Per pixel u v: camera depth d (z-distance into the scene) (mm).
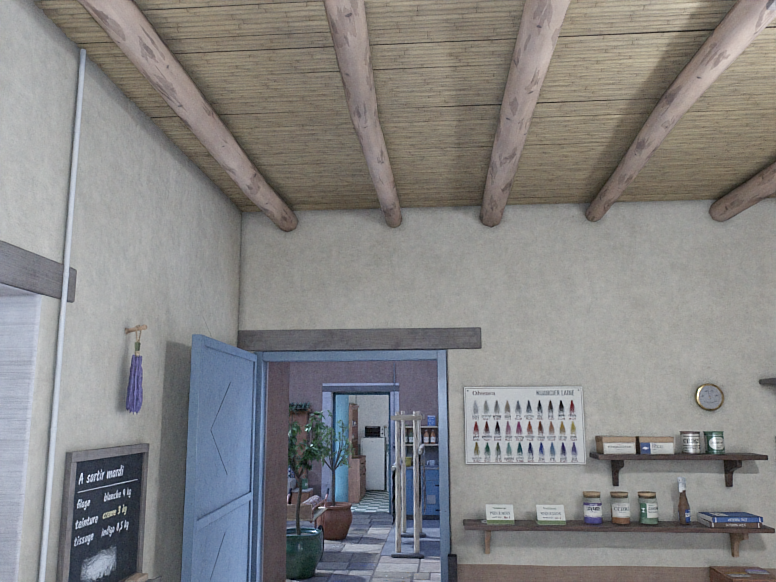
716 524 3221
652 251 3650
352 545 8976
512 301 3662
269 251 3819
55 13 1928
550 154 3015
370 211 3812
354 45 1887
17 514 1797
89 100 2176
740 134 2807
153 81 2102
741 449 3442
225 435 3051
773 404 3468
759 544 3360
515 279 3682
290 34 2050
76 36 2044
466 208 3771
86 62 2161
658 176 3304
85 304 2127
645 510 3301
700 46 2128
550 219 3723
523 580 3419
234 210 3717
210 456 2822
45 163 1923
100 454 2159
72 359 2047
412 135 2797
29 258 1824
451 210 3776
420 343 3654
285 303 3760
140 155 2544
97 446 2187
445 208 3781
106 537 2208
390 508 11810
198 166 3152
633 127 2728
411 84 2355
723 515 3270
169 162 2821
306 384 12056
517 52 1974
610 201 3331
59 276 1968
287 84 2358
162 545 2685
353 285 3747
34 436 1849
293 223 3769
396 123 2686
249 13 1942
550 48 1890
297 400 12021
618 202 3710
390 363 12003
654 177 3327
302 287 3768
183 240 2961
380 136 2588
